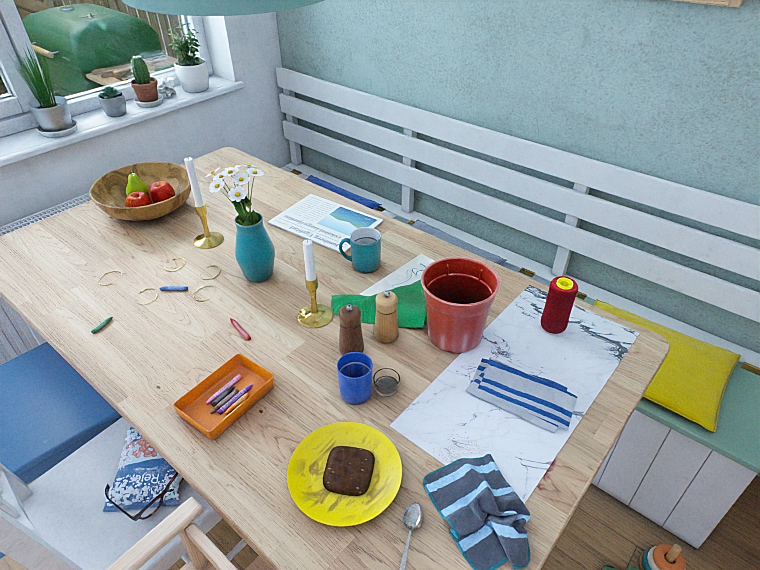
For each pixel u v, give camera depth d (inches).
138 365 45.59
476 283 46.76
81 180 73.17
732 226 54.85
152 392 43.31
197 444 39.48
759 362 60.38
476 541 33.71
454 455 38.44
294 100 89.35
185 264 56.60
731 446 52.13
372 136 81.55
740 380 58.40
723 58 50.63
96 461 51.32
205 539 35.65
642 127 58.00
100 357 46.38
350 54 79.66
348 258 55.38
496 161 71.99
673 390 55.28
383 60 76.20
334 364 45.38
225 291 53.07
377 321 46.27
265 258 52.11
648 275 63.25
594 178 61.73
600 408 41.60
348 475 36.54
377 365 45.23
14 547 32.85
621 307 67.63
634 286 67.75
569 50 59.05
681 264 62.52
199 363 45.67
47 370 60.33
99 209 65.40
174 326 49.25
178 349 46.98
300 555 33.25
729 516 65.18
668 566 57.70
